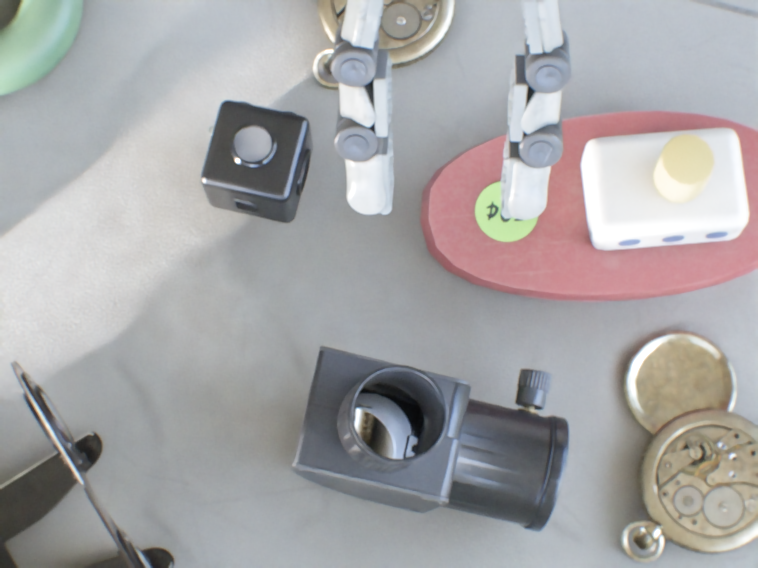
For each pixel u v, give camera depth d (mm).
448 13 686
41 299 676
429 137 687
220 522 655
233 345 670
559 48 525
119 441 663
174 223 681
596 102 689
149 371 669
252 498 657
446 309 672
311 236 679
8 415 666
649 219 616
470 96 690
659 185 612
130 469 660
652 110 688
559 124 545
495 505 621
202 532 655
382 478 602
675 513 641
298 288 675
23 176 687
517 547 651
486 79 692
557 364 666
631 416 661
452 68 693
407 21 684
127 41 698
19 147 689
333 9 688
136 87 694
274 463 660
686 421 649
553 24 518
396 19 685
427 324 670
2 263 679
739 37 694
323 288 674
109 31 699
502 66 693
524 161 543
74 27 684
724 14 696
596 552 650
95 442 660
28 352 671
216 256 678
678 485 643
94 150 688
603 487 656
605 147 622
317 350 669
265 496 657
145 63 696
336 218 680
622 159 621
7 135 690
